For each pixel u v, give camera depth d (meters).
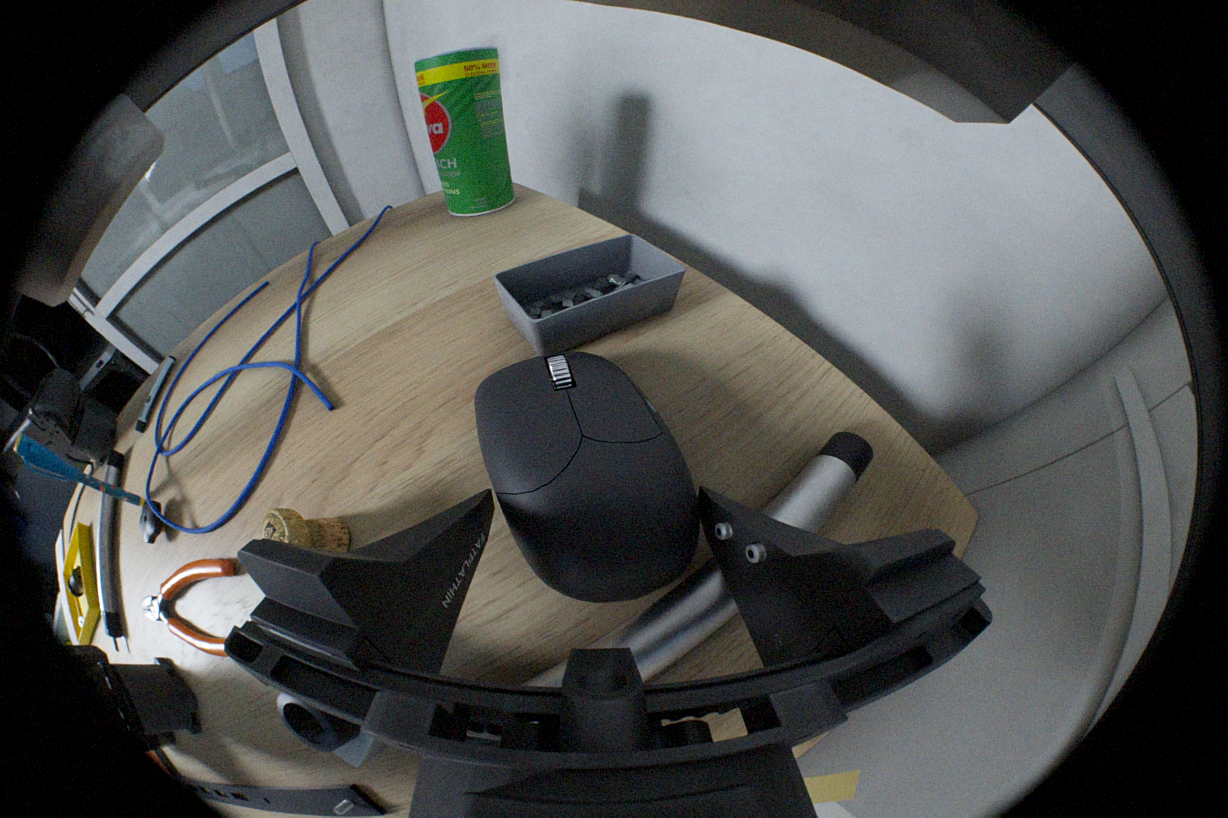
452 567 0.083
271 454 0.136
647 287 0.165
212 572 0.084
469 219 0.259
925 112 0.086
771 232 0.270
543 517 0.097
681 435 0.156
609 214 0.422
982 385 0.182
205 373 0.162
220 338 0.183
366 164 0.741
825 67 0.106
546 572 0.096
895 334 0.235
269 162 0.456
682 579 0.122
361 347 0.177
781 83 0.141
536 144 0.404
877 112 0.113
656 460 0.110
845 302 0.259
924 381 0.233
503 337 0.183
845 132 0.145
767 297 0.330
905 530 0.131
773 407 0.167
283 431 0.144
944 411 0.227
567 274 0.189
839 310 0.270
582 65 0.230
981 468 0.165
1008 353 0.148
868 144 0.140
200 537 0.099
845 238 0.217
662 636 0.090
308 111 0.420
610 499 0.099
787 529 0.080
